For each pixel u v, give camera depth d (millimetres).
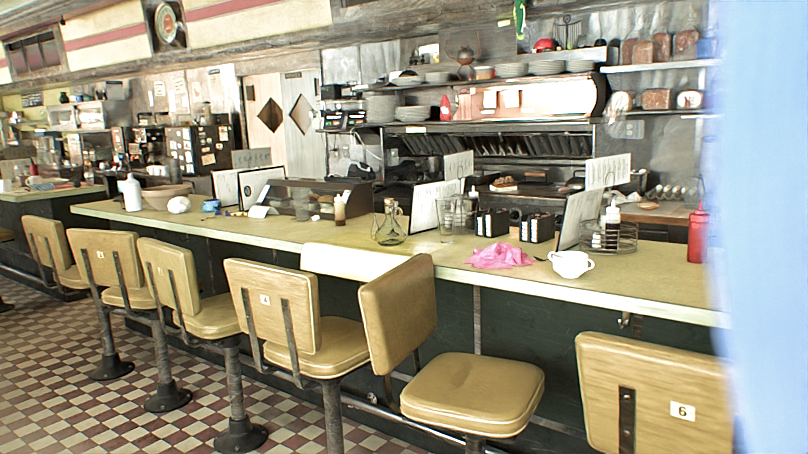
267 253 2965
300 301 1782
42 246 3087
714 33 3183
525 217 2286
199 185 5727
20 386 3303
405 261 1866
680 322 1743
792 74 109
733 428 1054
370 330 1626
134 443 2669
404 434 2582
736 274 128
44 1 5791
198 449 2599
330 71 5046
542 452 2140
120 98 7240
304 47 4839
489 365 1827
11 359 3693
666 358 1110
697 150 3342
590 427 1255
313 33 4458
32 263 5175
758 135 115
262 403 2991
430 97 4180
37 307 4728
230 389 2586
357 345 2038
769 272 127
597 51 3384
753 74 111
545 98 3637
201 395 3106
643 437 1181
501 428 1533
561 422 2067
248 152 3411
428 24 3798
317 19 4412
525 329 2088
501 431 1536
